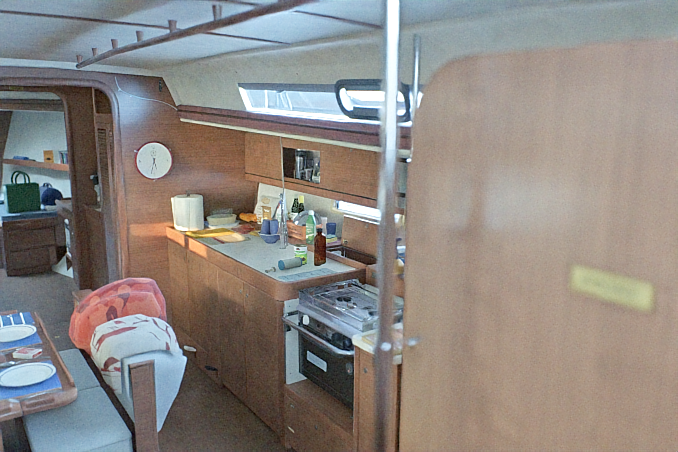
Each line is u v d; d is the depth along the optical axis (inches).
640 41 27.55
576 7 57.27
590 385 31.84
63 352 125.49
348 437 100.40
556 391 33.73
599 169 30.03
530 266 34.29
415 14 69.11
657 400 28.81
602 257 30.43
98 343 93.65
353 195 134.97
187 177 170.19
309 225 145.88
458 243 38.90
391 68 35.28
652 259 28.26
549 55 31.67
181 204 162.99
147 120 160.74
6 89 189.05
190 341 163.19
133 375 91.18
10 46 117.40
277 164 163.02
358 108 98.46
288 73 111.93
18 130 297.84
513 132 34.22
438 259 40.65
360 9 67.95
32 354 97.50
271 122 124.67
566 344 32.83
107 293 102.51
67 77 147.28
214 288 143.84
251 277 124.99
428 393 43.10
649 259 28.38
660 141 27.32
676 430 28.18
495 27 67.33
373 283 124.11
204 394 144.39
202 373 155.88
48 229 249.82
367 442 95.89
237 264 130.26
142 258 166.52
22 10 75.83
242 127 137.35
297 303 117.10
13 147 298.87
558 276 32.78
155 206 166.16
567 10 58.52
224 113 141.98
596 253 30.69
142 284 105.74
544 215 33.10
